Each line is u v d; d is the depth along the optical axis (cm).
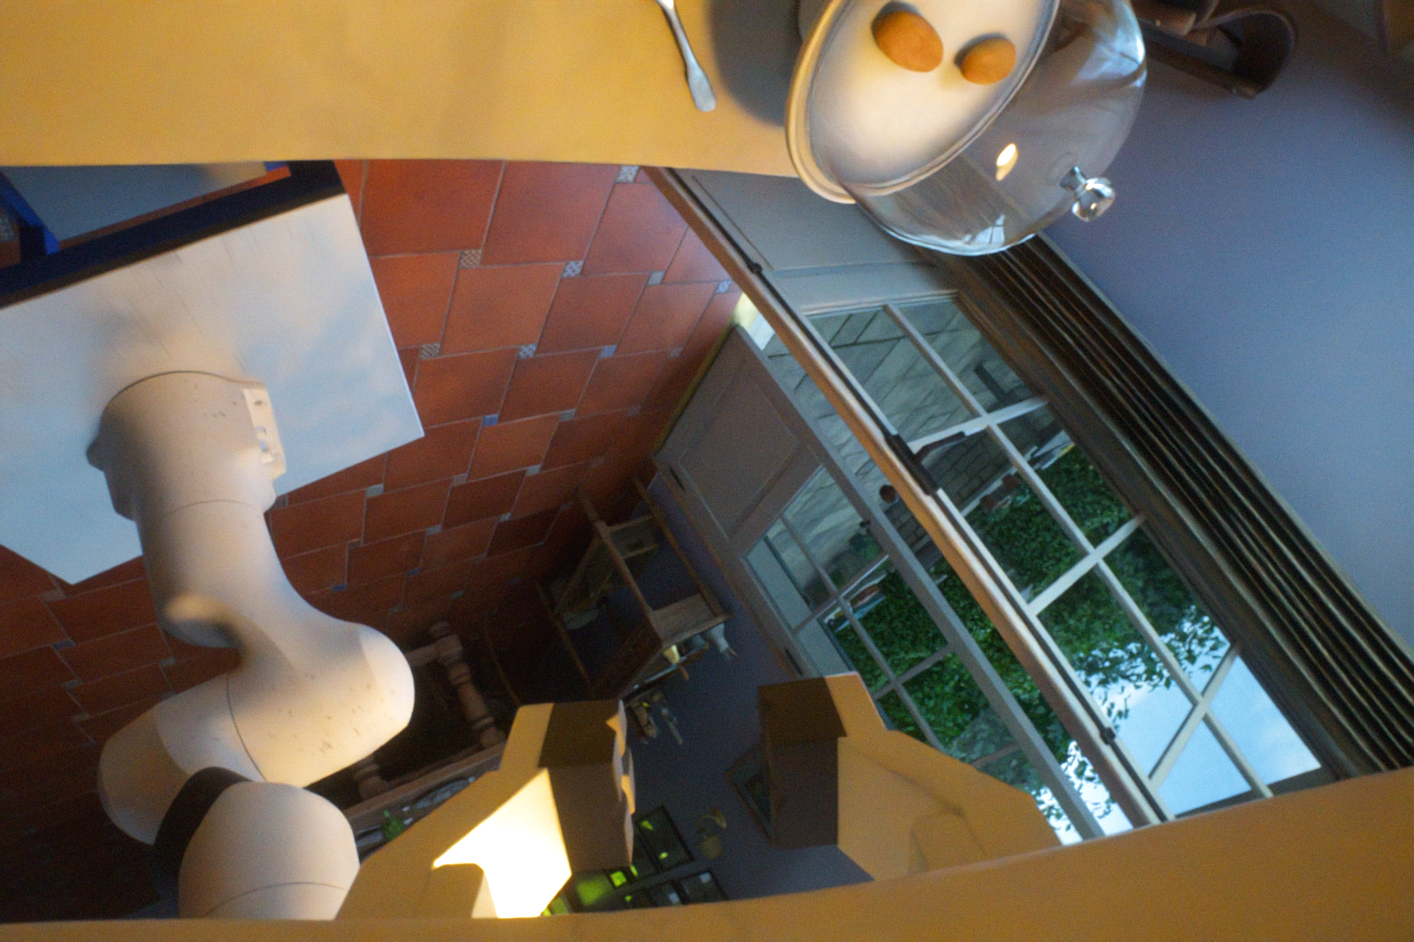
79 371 52.9
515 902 7.8
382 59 40.4
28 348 48.6
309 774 49.5
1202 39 89.5
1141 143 140.3
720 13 50.5
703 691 327.9
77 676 212.7
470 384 209.9
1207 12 82.3
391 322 172.1
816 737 8.4
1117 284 153.0
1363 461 120.5
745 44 54.3
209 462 57.4
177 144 37.3
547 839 8.3
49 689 209.2
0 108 30.8
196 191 94.2
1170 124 134.4
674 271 217.7
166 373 58.5
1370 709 113.4
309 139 42.0
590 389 247.9
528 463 266.5
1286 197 121.1
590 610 389.3
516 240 172.8
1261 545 127.3
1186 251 138.9
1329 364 121.9
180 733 45.2
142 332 53.8
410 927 5.0
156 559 52.3
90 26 30.3
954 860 6.0
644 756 389.5
